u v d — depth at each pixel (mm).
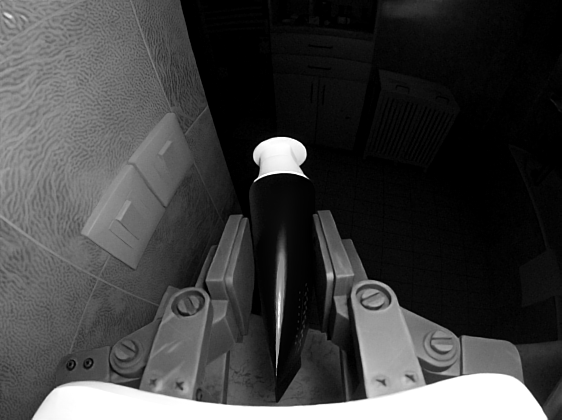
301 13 1145
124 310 227
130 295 237
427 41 1048
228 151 1760
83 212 164
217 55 1535
